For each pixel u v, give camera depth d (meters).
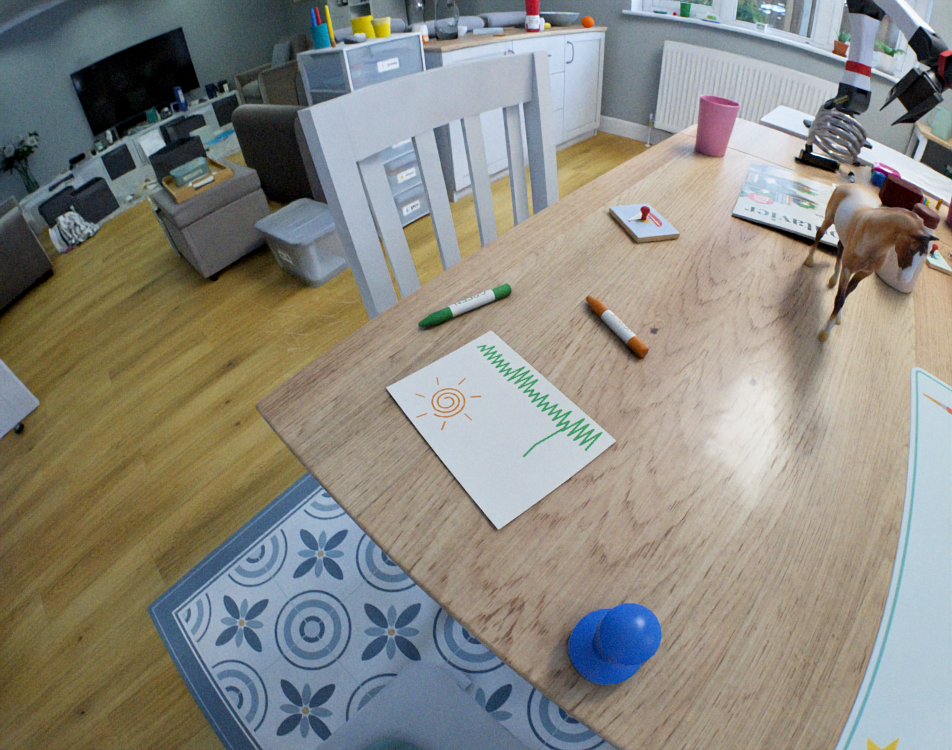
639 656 0.150
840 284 0.313
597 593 0.227
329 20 1.303
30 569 0.889
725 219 0.504
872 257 0.283
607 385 0.331
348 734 0.381
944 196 0.616
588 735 0.674
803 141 0.774
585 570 0.237
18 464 1.174
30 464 1.175
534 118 0.623
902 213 0.237
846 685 0.161
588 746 0.658
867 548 0.215
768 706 0.167
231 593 0.905
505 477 0.283
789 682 0.173
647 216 0.494
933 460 0.244
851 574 0.206
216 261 1.794
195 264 1.764
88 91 3.061
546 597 0.229
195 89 4.085
